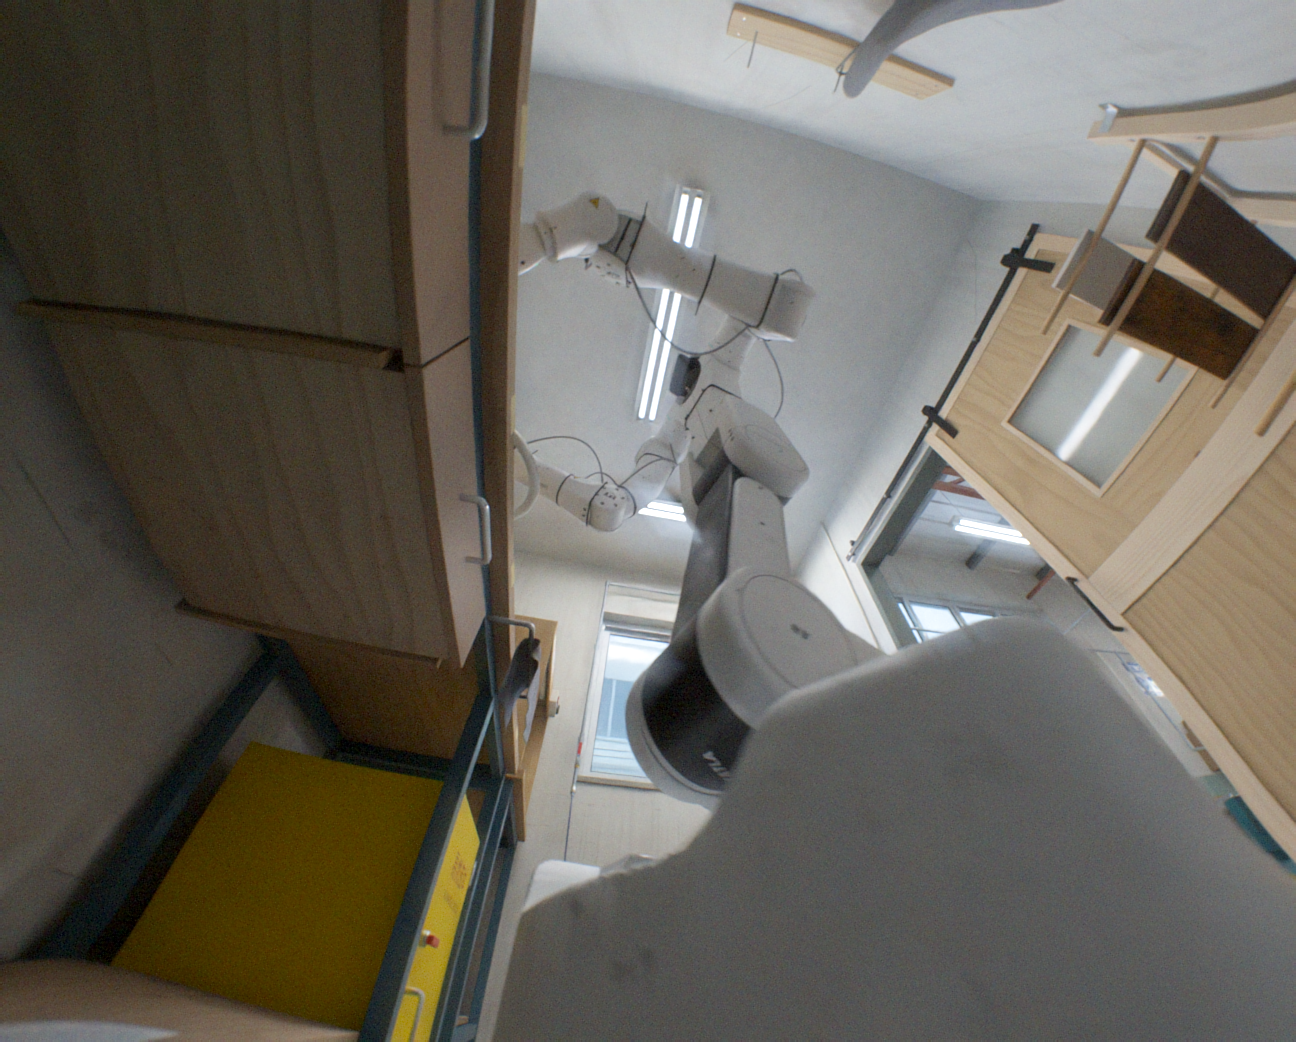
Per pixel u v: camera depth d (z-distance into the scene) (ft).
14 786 1.316
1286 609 2.184
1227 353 2.358
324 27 0.783
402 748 4.022
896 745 0.440
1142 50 1.560
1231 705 2.408
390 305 1.168
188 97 0.830
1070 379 4.428
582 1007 0.480
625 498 3.274
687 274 2.204
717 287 2.227
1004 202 5.669
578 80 5.495
